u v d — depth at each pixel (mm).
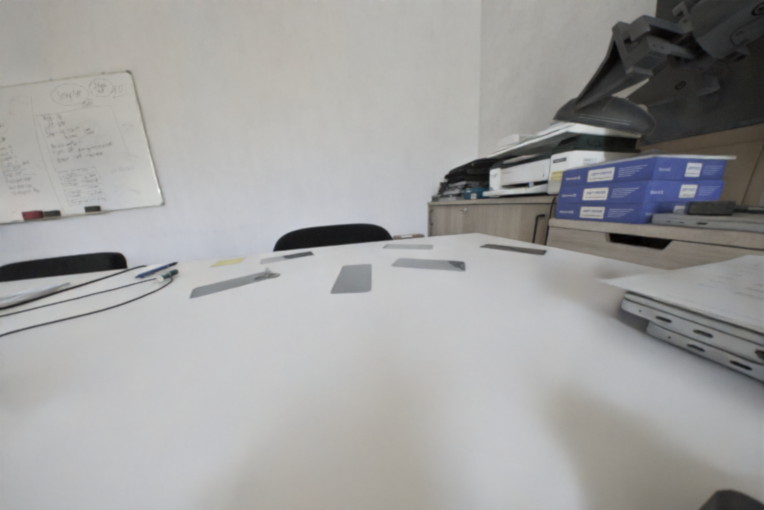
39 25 1058
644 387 109
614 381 117
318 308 251
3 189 1250
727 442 76
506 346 160
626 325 167
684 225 347
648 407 98
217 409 120
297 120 1474
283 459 93
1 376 143
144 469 87
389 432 104
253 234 1652
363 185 1674
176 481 83
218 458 93
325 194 1651
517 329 180
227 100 1368
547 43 995
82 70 1170
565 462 82
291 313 242
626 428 90
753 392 94
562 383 121
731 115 341
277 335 198
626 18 675
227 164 1483
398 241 672
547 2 950
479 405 114
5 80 1100
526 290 256
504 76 1318
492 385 126
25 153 1220
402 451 94
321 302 267
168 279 412
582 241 526
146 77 1248
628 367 125
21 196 1284
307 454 95
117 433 103
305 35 1326
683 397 100
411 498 76
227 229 1611
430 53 1466
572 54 888
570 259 367
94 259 601
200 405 123
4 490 73
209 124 1392
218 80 1324
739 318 100
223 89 1345
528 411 107
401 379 138
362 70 1440
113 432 103
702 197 405
